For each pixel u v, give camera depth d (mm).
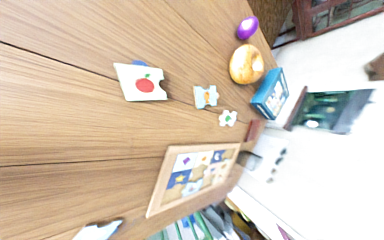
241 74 236
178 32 165
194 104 228
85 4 107
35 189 129
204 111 253
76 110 128
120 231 221
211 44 206
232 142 383
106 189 178
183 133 237
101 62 127
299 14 1020
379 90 793
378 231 656
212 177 367
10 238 130
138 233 255
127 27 130
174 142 230
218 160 344
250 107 377
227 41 226
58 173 136
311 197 898
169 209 295
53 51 105
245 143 454
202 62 207
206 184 361
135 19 132
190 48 184
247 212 2104
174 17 156
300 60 1257
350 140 829
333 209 800
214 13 189
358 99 691
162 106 189
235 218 2963
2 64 93
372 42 883
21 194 124
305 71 1187
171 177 243
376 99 792
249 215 2066
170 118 206
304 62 1219
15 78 98
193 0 163
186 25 169
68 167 140
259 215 1942
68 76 116
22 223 132
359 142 796
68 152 136
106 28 121
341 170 822
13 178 116
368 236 675
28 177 122
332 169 856
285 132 1169
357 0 987
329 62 1054
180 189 286
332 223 787
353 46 959
